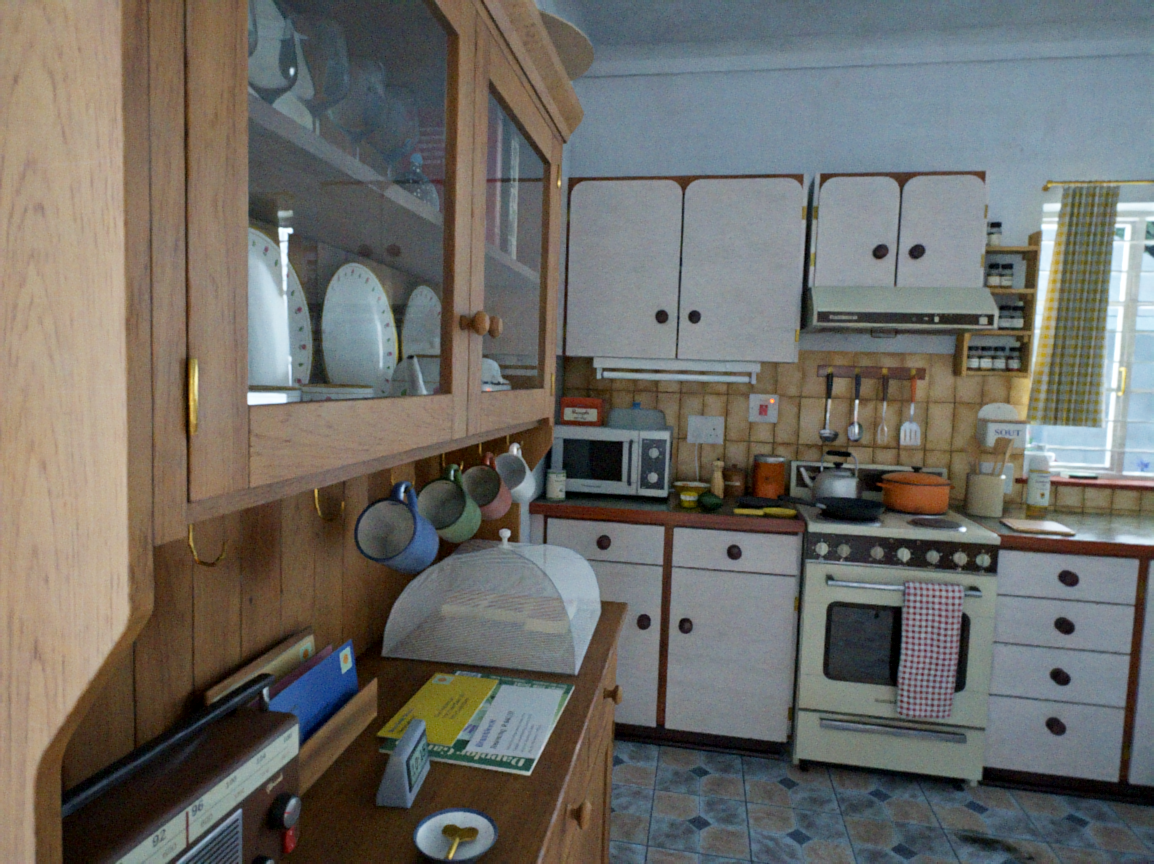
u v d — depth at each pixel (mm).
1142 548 2320
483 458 1302
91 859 532
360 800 868
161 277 443
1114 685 2389
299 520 1088
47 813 462
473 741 1002
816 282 2709
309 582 1124
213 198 484
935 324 2504
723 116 3041
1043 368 2811
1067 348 2778
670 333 2819
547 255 1496
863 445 3022
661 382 3156
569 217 2873
